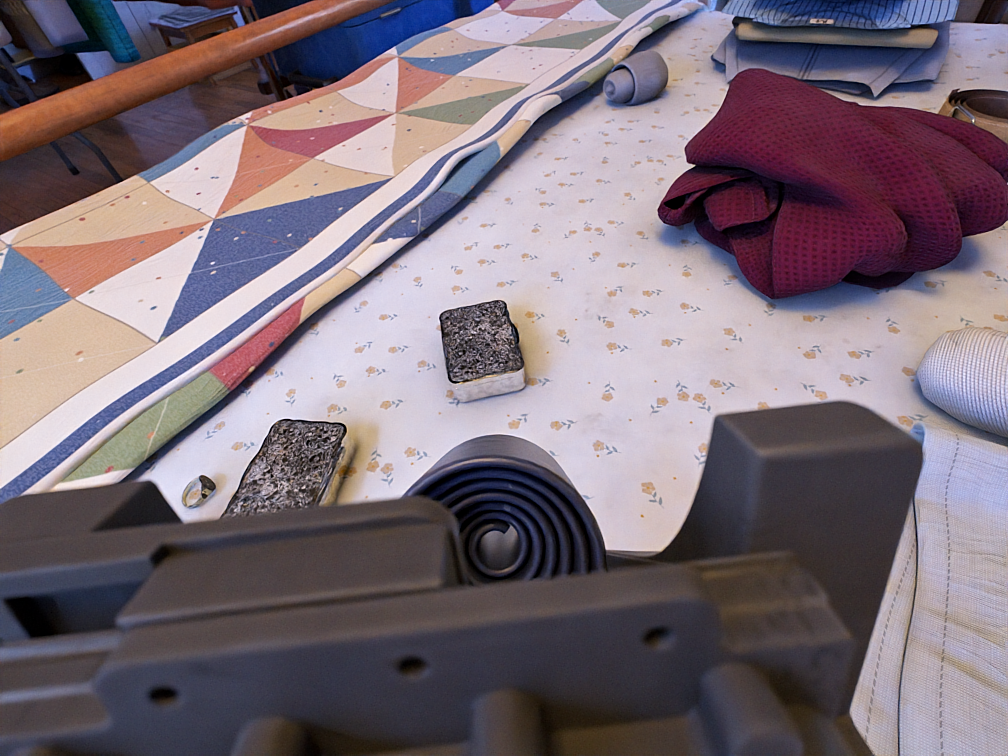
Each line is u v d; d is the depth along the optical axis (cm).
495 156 57.9
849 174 37.4
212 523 5.2
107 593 5.2
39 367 41.4
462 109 69.4
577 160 59.8
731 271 44.1
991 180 36.1
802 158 37.8
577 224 51.0
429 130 65.8
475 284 46.2
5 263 51.4
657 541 28.7
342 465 33.4
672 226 49.3
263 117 69.2
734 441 6.0
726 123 42.9
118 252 52.6
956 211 34.3
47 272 51.2
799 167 37.4
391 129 67.3
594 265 46.1
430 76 80.0
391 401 37.9
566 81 70.4
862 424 5.8
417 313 44.5
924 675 22.7
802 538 6.0
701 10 95.7
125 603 5.3
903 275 40.8
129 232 55.2
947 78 65.8
